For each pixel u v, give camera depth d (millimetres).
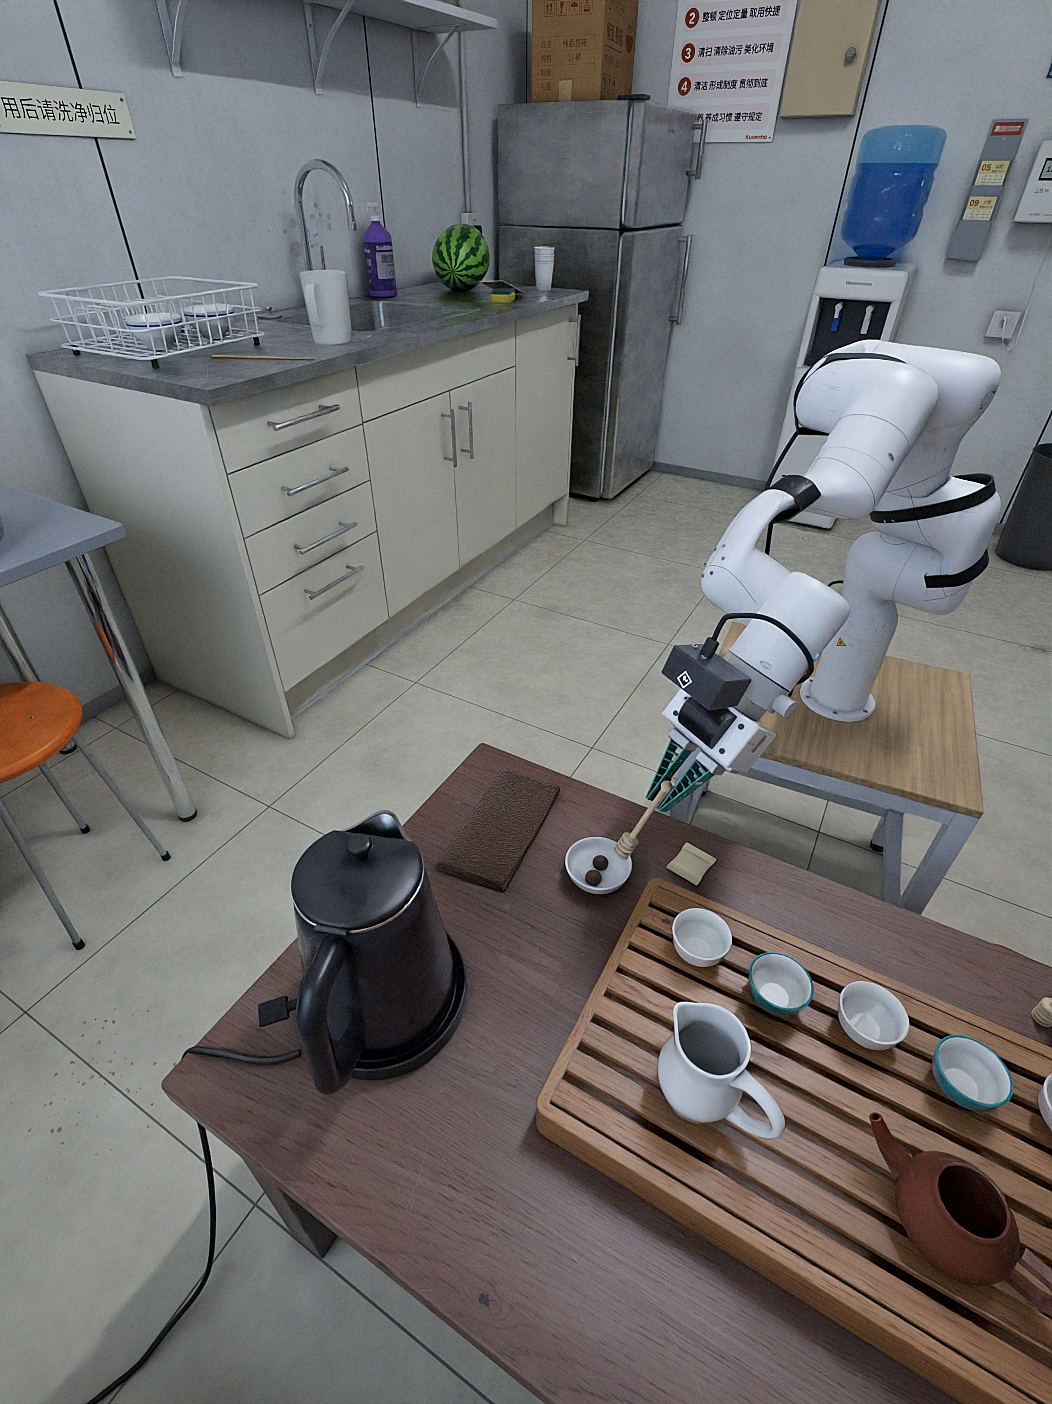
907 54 2366
